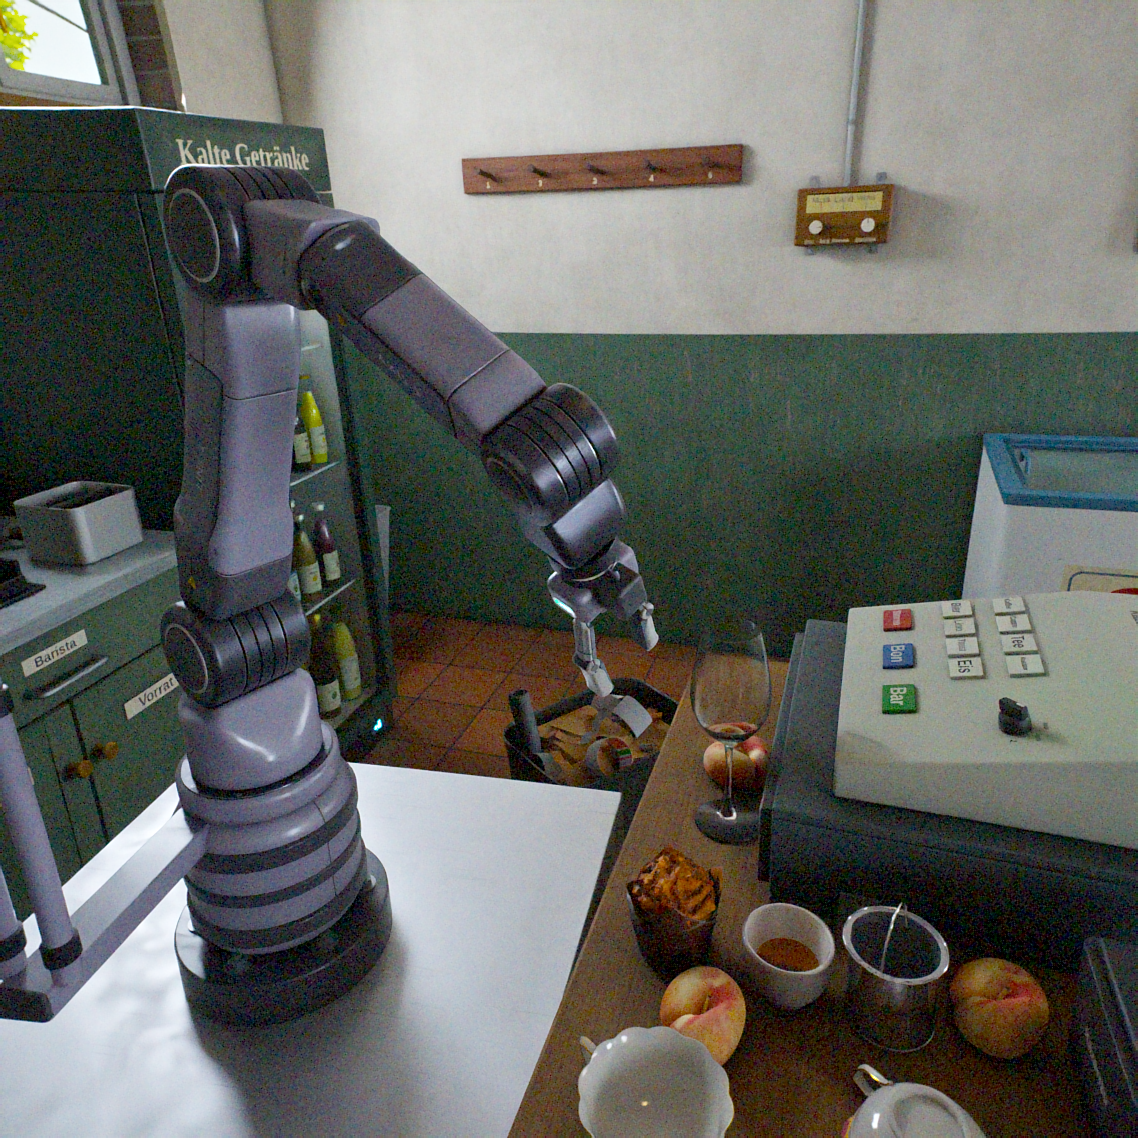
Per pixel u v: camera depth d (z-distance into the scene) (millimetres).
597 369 3031
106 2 2592
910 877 791
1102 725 778
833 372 2798
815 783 841
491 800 1131
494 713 2918
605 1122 647
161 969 911
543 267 2968
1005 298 2587
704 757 1030
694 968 742
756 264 2758
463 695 3032
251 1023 842
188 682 784
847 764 806
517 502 483
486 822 1092
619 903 860
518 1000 855
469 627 3513
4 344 2016
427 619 3595
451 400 487
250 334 623
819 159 2607
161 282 1835
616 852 1123
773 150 2635
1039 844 760
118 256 1842
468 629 3497
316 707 845
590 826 1078
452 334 503
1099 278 2503
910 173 2550
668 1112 660
